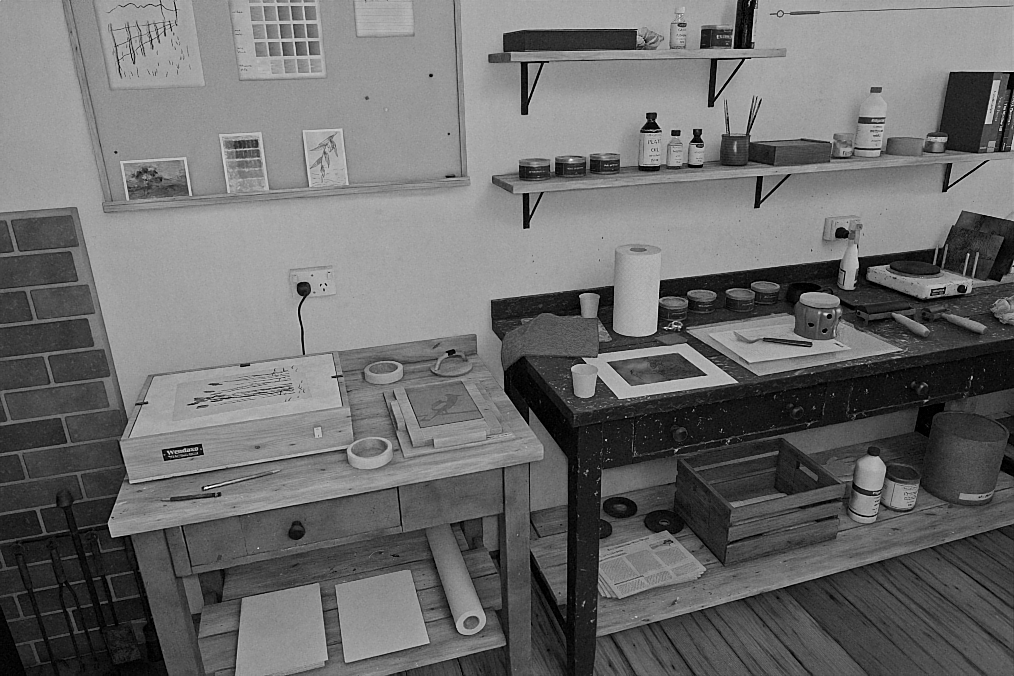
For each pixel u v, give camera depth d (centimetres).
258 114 173.1
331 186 180.4
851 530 218.8
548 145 199.4
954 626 206.2
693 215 220.9
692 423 167.6
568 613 181.2
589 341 188.8
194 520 139.4
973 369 191.2
